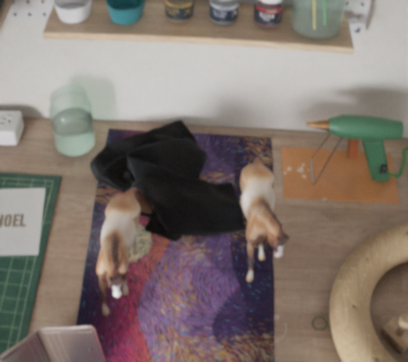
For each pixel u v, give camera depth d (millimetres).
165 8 951
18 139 1199
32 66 1156
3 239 1058
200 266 1040
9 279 1010
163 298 1000
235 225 1086
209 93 1188
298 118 1224
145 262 1042
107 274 866
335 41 944
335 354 943
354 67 1122
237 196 1135
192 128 1239
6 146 1199
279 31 954
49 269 1028
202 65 1139
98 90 1195
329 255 1060
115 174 1147
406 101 1173
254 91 1179
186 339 956
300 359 938
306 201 1132
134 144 1182
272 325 973
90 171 1164
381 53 1093
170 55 1125
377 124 1059
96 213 1103
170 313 984
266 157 1195
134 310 985
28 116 1254
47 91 1202
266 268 1040
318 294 1011
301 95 1180
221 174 1166
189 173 1144
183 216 1069
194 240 1073
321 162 1190
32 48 1124
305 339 960
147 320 975
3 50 1129
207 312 986
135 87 1186
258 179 993
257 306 995
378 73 1128
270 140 1223
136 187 1090
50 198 1118
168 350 943
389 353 944
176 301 997
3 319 962
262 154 1200
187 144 1173
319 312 990
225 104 1207
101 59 1138
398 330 937
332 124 1067
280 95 1183
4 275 1014
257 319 980
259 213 949
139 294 1004
